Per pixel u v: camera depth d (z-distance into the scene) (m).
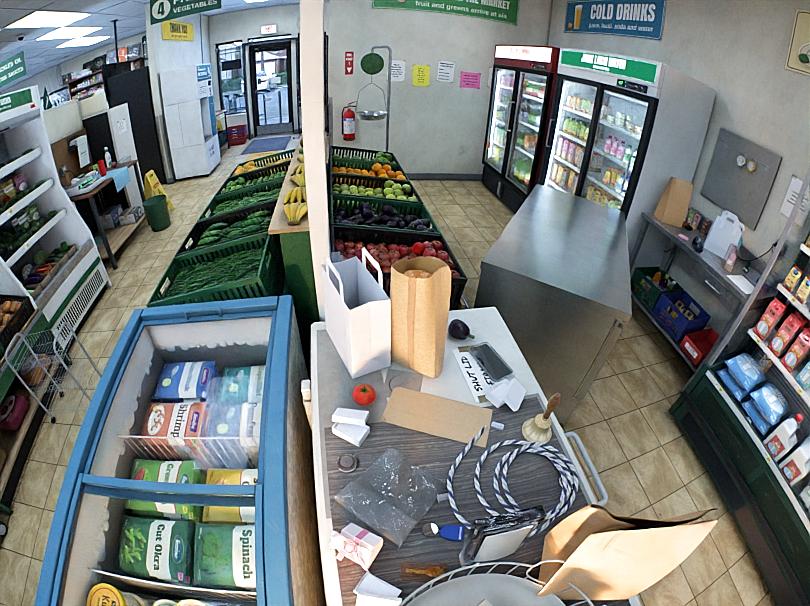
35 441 1.338
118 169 2.891
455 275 1.535
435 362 0.956
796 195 1.295
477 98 4.201
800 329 1.125
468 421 0.872
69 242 2.253
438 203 4.180
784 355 1.232
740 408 1.385
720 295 1.625
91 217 3.120
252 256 1.564
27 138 1.580
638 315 2.674
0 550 0.748
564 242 1.751
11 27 1.520
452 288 1.550
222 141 6.051
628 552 0.353
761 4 1.014
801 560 0.673
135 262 2.982
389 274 1.416
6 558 0.736
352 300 1.100
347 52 3.567
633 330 2.516
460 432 0.846
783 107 1.207
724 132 1.769
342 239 1.703
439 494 0.715
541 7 3.419
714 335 2.030
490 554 0.551
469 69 3.931
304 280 1.566
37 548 0.868
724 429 1.384
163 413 1.039
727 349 2.043
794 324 1.113
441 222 3.766
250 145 6.542
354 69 3.723
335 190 2.224
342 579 0.551
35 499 1.066
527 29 3.624
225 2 4.279
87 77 4.923
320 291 1.196
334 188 2.227
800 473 0.881
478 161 4.793
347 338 0.905
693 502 1.353
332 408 0.888
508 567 0.576
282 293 1.513
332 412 0.879
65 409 1.585
